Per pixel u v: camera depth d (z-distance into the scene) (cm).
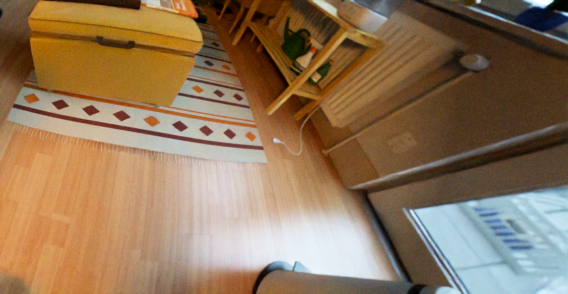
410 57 28.3
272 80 103.7
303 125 77.2
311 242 38.8
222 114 85.7
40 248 50.7
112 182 66.8
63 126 82.8
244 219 51.5
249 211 53.1
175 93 75.7
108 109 88.9
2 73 104.8
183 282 40.7
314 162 61.2
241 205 55.4
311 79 68.1
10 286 41.4
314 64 55.8
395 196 31.4
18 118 85.1
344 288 15.8
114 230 54.9
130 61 68.6
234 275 38.9
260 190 57.9
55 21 62.4
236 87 98.4
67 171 69.8
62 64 75.9
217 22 154.8
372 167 39.4
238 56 120.5
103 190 64.8
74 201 62.1
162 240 51.3
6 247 50.0
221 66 111.2
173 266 44.8
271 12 109.9
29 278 43.7
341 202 45.1
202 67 109.8
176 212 57.5
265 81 103.0
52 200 62.2
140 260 47.4
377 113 42.0
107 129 81.9
